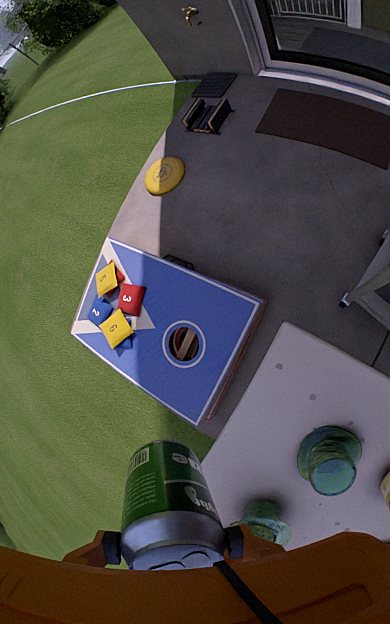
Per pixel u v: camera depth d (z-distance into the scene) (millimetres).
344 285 960
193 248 1220
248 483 362
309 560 72
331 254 981
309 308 1016
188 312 1054
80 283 1611
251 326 985
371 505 282
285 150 1049
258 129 1091
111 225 1525
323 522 309
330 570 61
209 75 1201
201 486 146
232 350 981
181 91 1382
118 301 1163
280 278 1064
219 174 1179
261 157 1096
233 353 979
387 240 721
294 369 345
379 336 898
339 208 962
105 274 1155
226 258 1157
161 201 1301
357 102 878
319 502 316
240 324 972
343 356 320
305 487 327
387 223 878
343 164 943
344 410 315
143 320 1136
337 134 936
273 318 1072
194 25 767
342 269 963
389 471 269
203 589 62
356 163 918
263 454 356
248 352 1109
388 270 411
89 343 1265
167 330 1088
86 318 1278
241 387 1116
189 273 1057
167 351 1086
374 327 908
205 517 112
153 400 1367
